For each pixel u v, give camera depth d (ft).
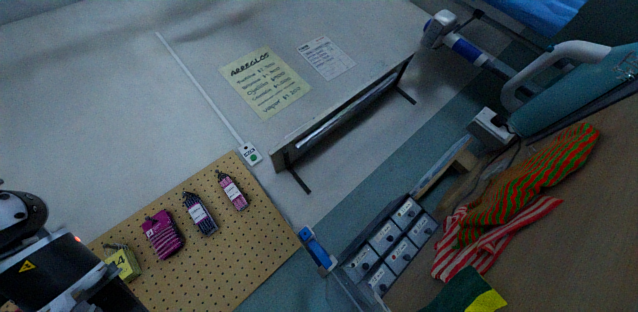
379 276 1.789
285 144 2.181
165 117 2.857
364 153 2.824
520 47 3.515
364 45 3.758
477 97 3.399
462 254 1.282
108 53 3.279
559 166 1.148
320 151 2.793
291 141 2.219
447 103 3.301
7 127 2.645
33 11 3.492
